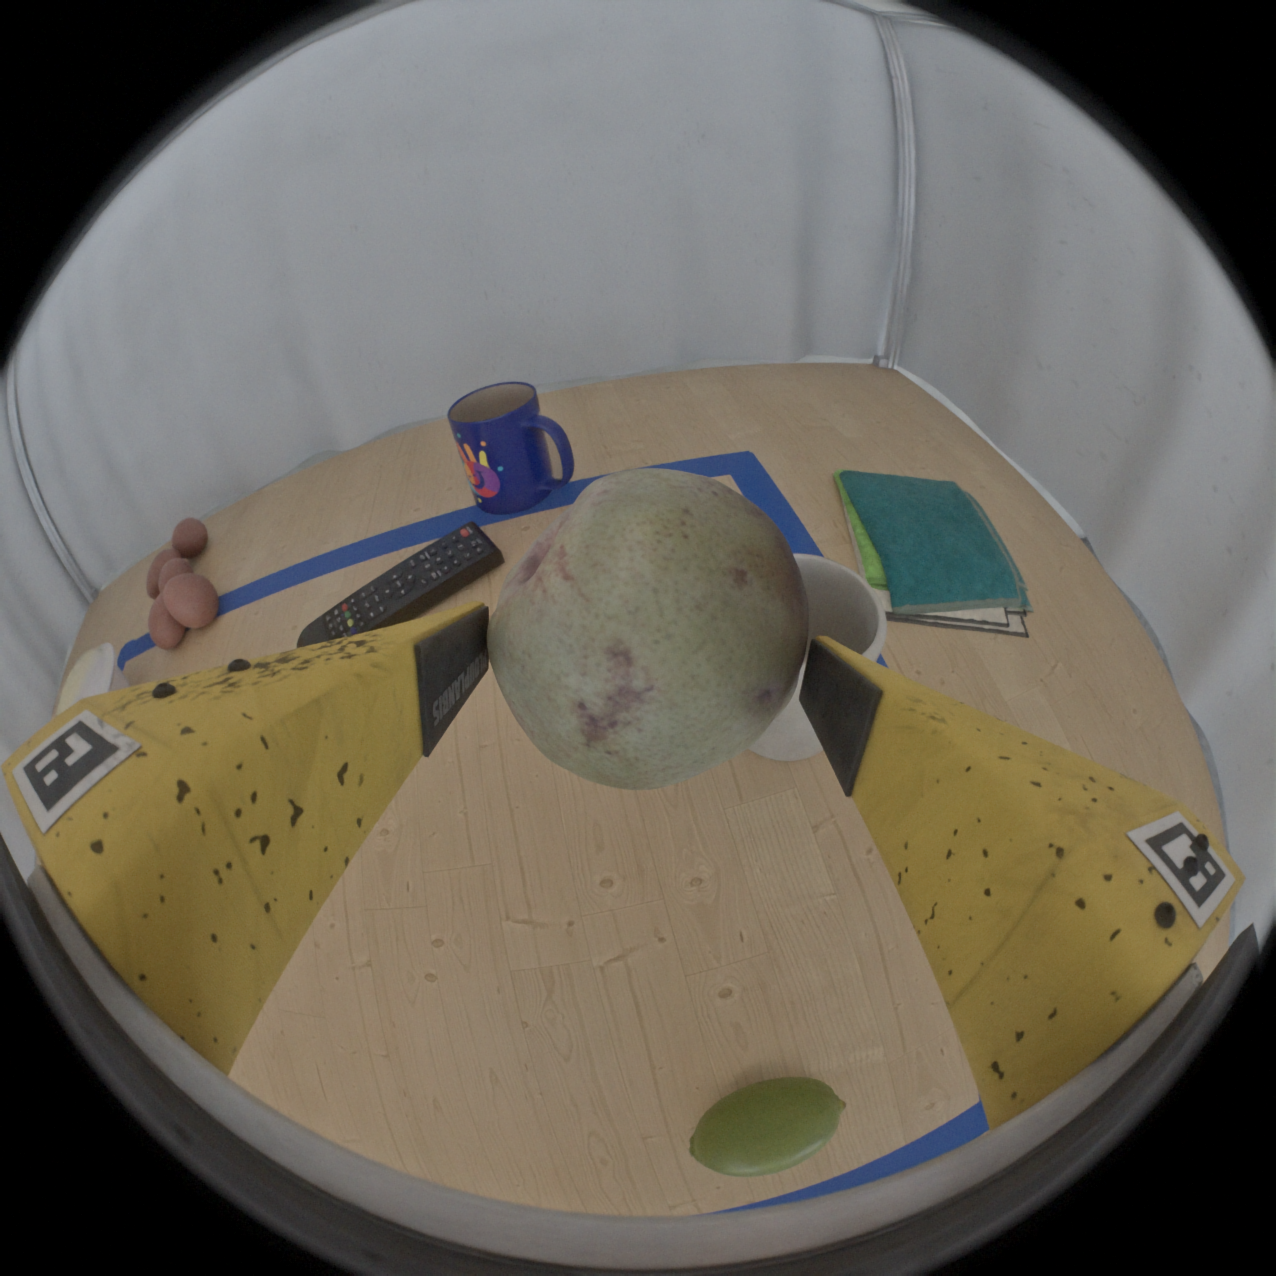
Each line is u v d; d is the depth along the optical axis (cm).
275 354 44.5
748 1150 11.1
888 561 34.3
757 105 29.7
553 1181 13.1
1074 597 34.1
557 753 10.3
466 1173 12.8
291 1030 17.6
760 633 8.8
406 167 29.9
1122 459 29.9
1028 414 41.9
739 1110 13.3
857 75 21.3
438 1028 19.4
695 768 9.9
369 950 22.1
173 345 32.8
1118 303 19.3
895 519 37.0
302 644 34.1
